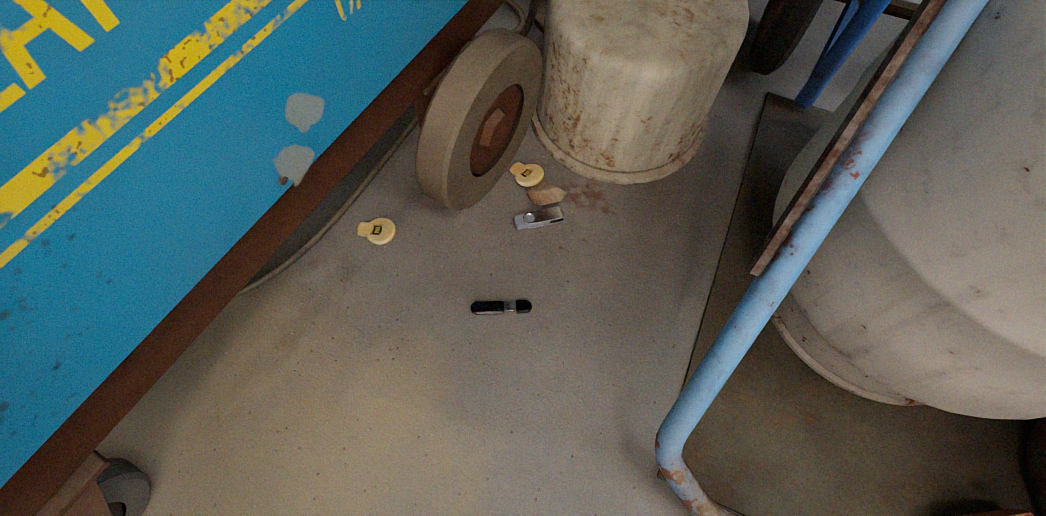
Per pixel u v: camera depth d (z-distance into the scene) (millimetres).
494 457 613
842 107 513
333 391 647
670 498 594
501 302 687
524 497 595
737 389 641
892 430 620
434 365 660
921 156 386
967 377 449
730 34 614
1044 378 406
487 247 731
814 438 616
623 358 663
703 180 776
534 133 815
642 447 617
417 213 754
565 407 637
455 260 722
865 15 663
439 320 685
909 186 399
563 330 679
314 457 614
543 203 746
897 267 432
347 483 602
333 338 675
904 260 420
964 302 396
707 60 602
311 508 591
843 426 622
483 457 613
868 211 440
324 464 611
